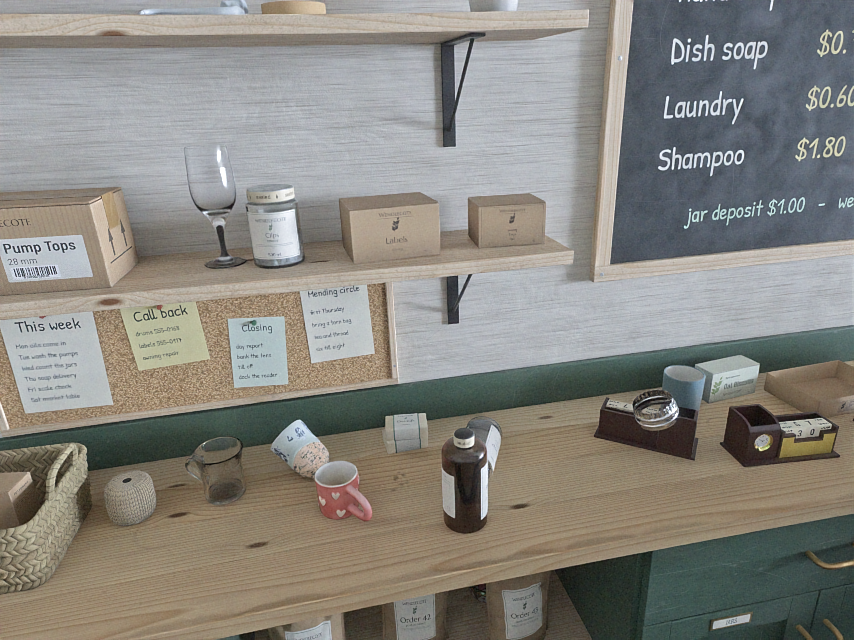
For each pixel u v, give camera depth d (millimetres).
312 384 1208
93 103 960
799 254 1333
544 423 1267
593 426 1250
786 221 1306
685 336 1378
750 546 1021
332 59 1010
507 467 1127
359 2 988
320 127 1044
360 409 1246
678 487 1057
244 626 839
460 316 1236
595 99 1131
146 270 970
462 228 1167
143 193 1023
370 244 958
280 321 1144
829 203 1313
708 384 1312
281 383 1191
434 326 1231
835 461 1115
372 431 1262
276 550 947
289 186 942
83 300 854
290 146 1045
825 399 1320
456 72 1060
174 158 1013
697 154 1204
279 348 1164
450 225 1160
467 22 829
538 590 1182
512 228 1019
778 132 1224
